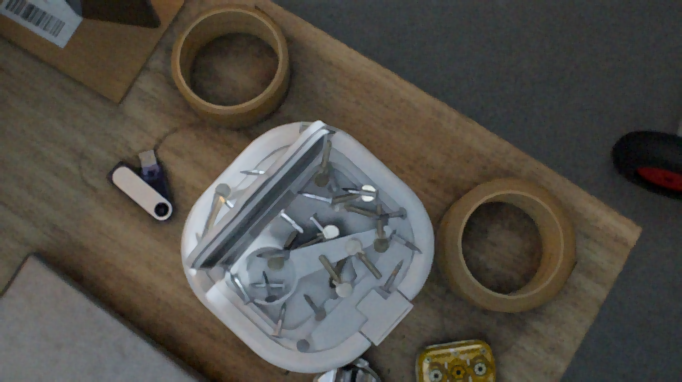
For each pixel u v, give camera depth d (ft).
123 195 1.938
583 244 1.952
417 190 1.960
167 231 1.929
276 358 1.380
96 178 1.942
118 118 1.964
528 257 1.944
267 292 1.400
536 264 1.942
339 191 1.471
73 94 1.970
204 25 1.879
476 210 1.957
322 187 1.471
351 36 5.008
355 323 1.406
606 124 4.976
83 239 1.920
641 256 4.864
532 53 5.028
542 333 1.919
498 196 1.849
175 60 1.829
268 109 1.906
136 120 1.965
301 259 1.415
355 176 1.437
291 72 1.992
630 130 4.976
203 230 1.408
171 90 1.978
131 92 1.975
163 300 1.905
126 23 1.963
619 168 4.655
